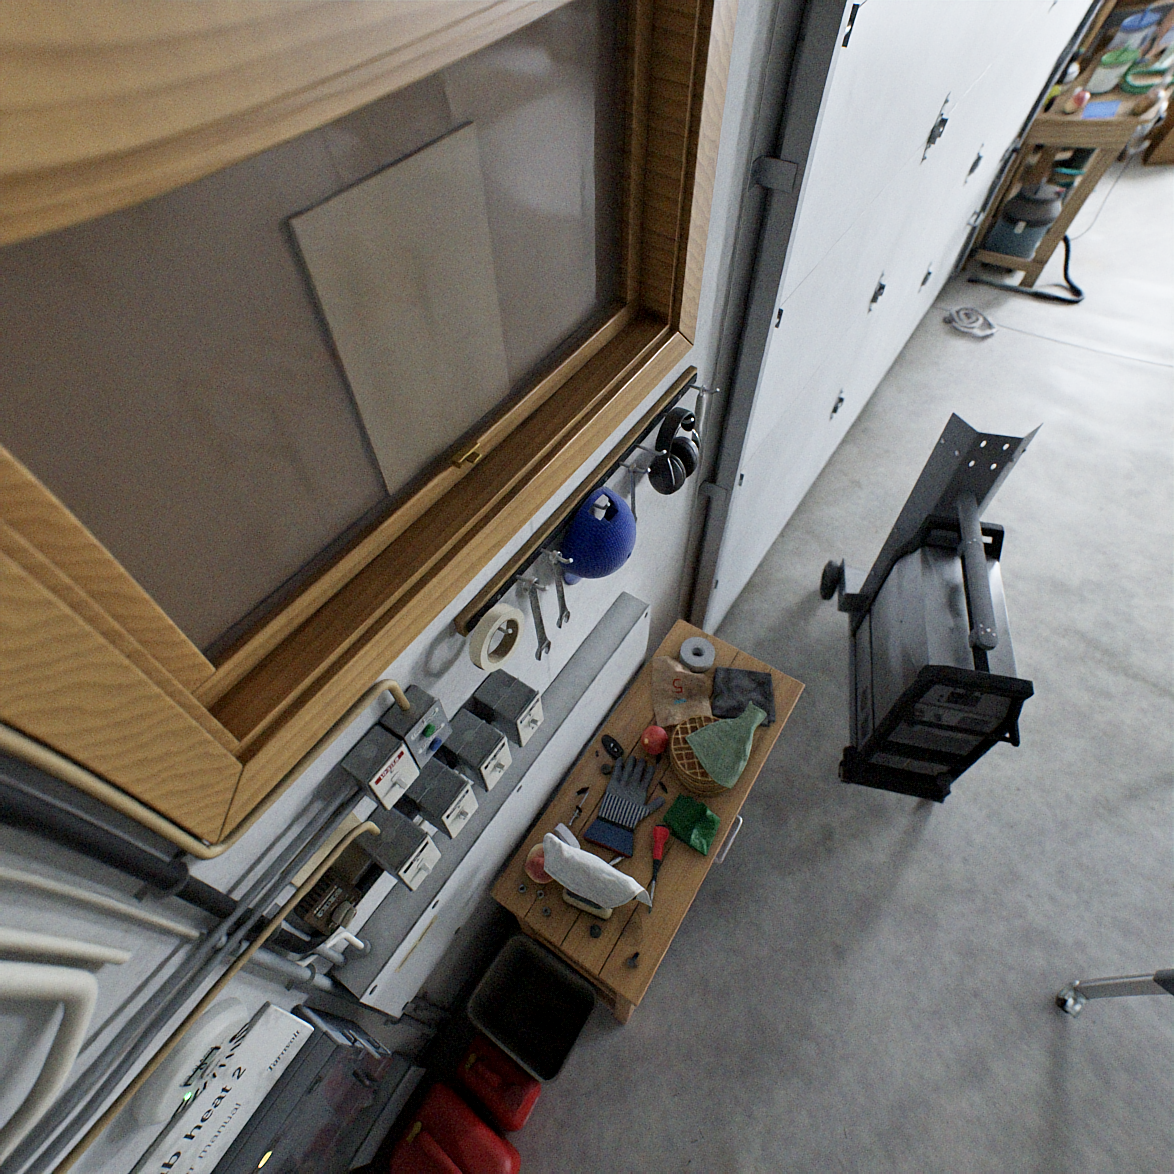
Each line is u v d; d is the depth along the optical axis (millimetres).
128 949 789
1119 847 2532
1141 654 3001
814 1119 2079
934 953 2323
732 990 2260
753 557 3046
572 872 1416
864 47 1367
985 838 2541
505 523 1055
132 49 436
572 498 1245
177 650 741
